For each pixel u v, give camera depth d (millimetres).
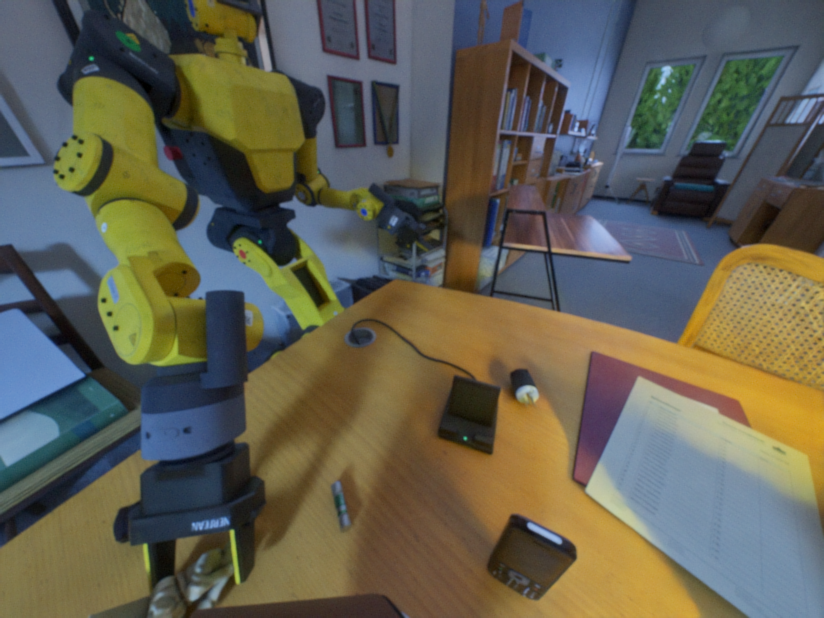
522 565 239
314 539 305
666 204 4747
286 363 549
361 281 1932
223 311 260
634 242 3526
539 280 2546
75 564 283
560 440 409
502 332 642
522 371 483
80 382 797
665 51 4931
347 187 1655
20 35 688
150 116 433
